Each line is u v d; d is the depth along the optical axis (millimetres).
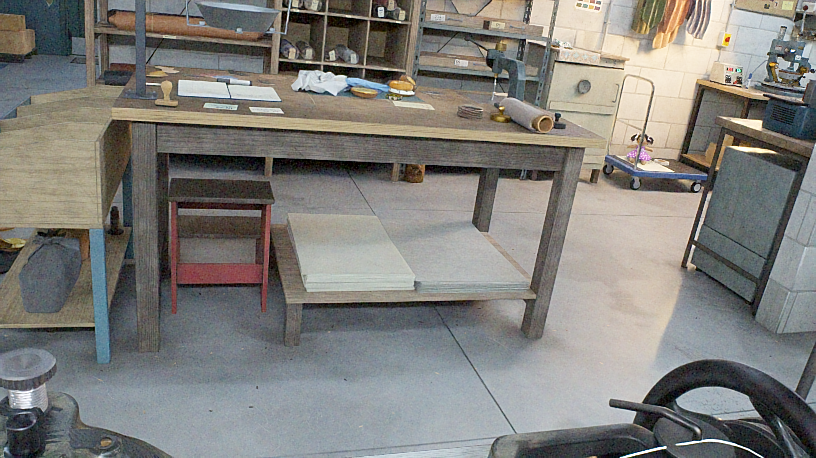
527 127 2294
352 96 2476
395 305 2791
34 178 1847
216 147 2042
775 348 2861
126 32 3682
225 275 2505
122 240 2673
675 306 3150
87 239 2442
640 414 538
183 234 2589
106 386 2020
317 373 2246
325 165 4633
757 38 5579
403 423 2052
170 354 2232
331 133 2129
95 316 2057
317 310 2661
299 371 2243
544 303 2621
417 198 4201
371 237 2765
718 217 3458
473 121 2326
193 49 4357
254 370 2213
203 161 4354
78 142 1845
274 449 1863
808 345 2930
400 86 2592
